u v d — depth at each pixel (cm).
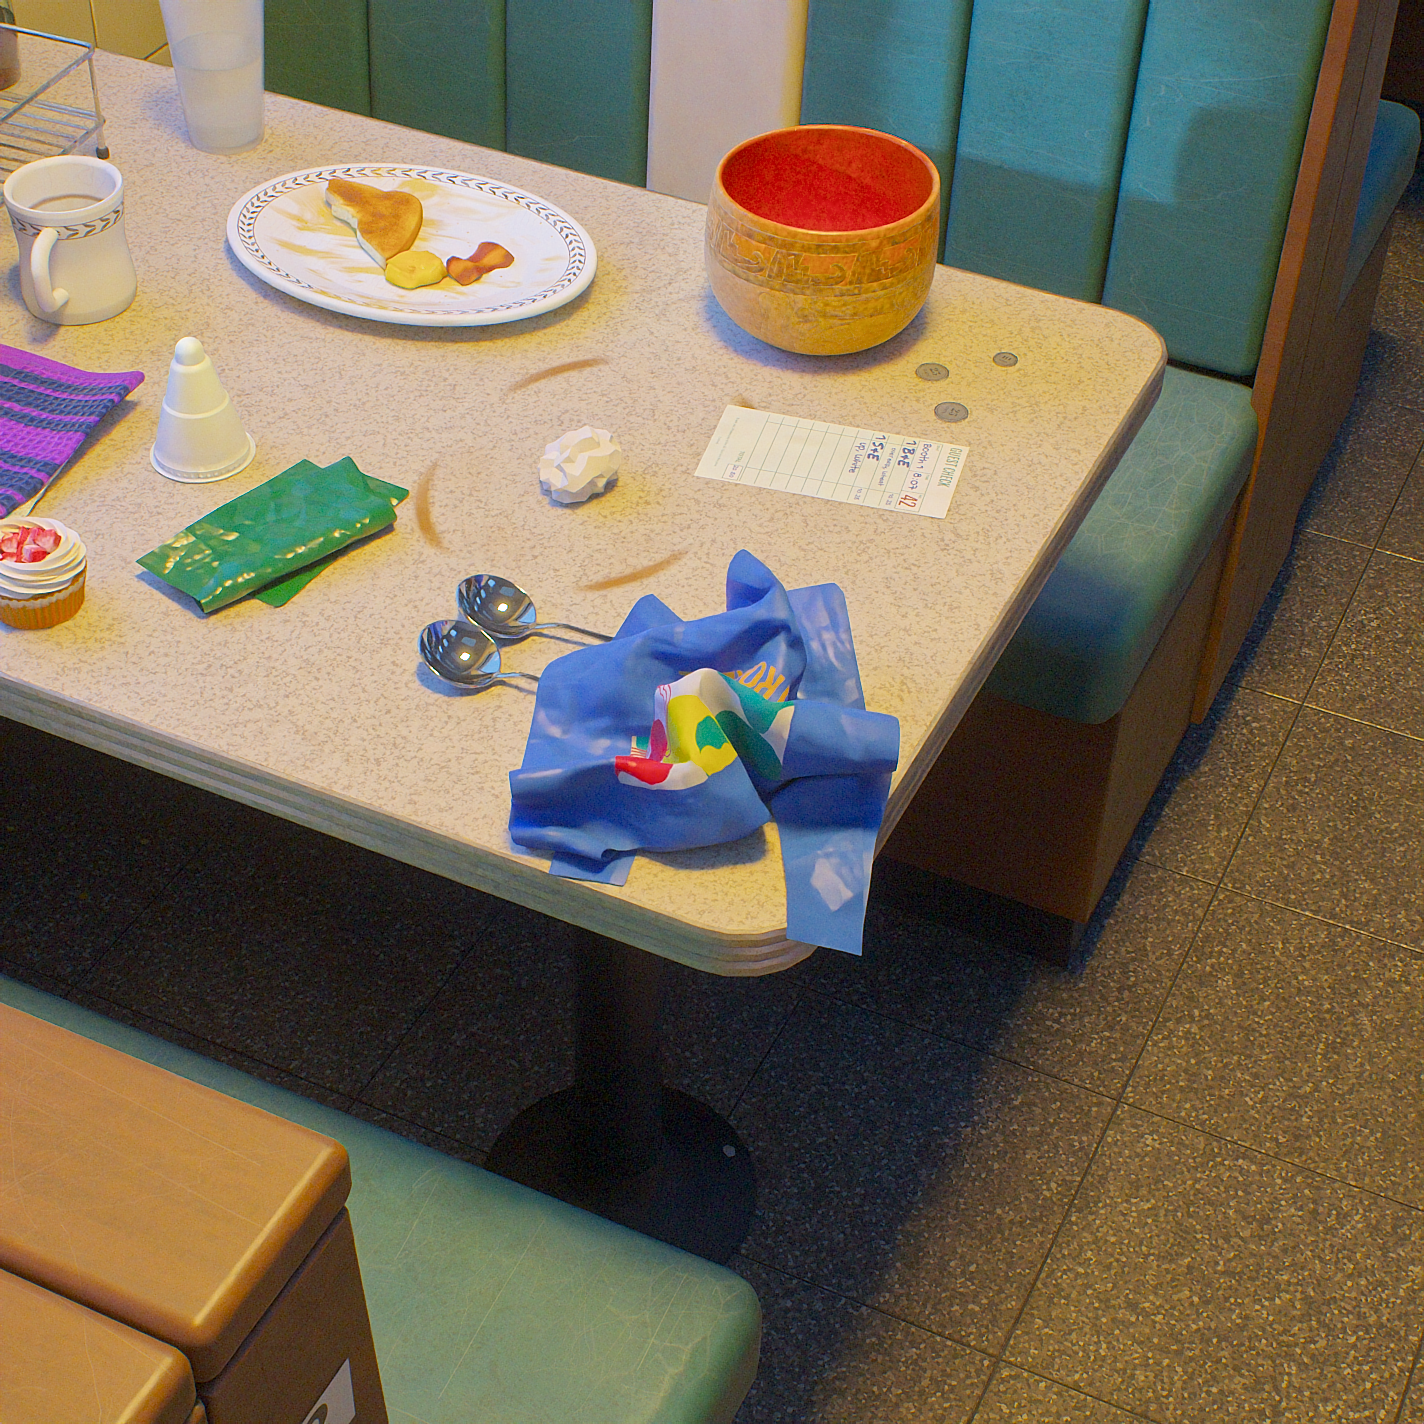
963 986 235.8
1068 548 210.7
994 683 209.0
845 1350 205.2
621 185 197.0
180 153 199.8
